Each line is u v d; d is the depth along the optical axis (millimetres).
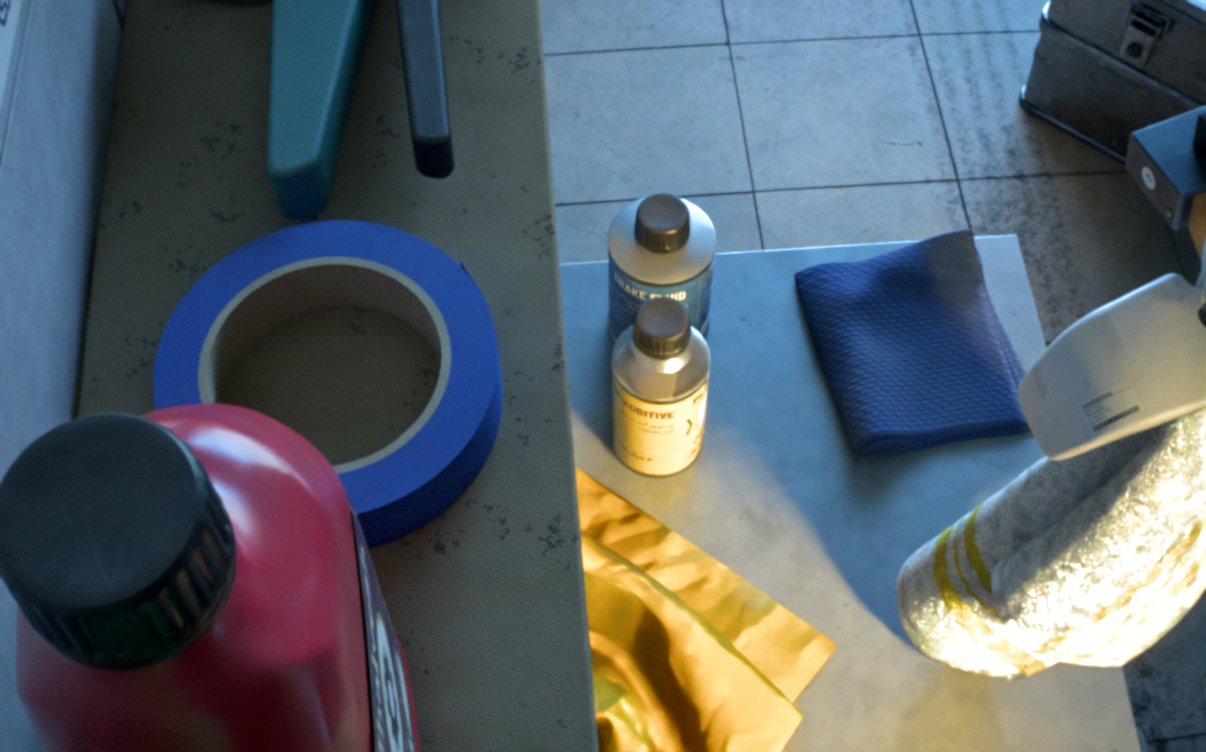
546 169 592
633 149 2339
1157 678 1918
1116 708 1015
